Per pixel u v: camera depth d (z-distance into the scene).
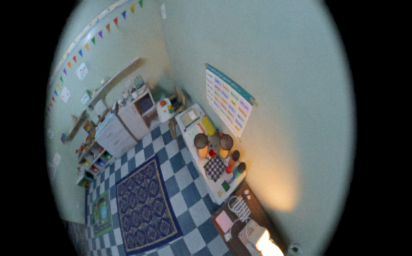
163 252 0.832
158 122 2.148
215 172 0.738
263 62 0.287
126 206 1.169
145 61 1.513
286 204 0.339
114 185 1.363
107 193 1.218
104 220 0.846
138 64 1.444
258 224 0.527
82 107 0.789
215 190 0.662
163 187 1.437
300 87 0.174
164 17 1.005
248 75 0.392
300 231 0.194
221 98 0.699
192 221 1.140
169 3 0.681
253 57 0.321
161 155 1.779
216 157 0.808
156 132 2.102
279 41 0.183
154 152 1.822
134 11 0.793
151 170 1.608
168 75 2.057
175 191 1.406
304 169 0.211
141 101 1.653
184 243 0.946
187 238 0.992
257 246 0.284
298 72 0.163
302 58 0.130
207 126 0.950
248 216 0.591
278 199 0.411
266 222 0.513
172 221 1.133
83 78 0.621
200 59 0.730
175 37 0.991
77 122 0.748
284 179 0.345
